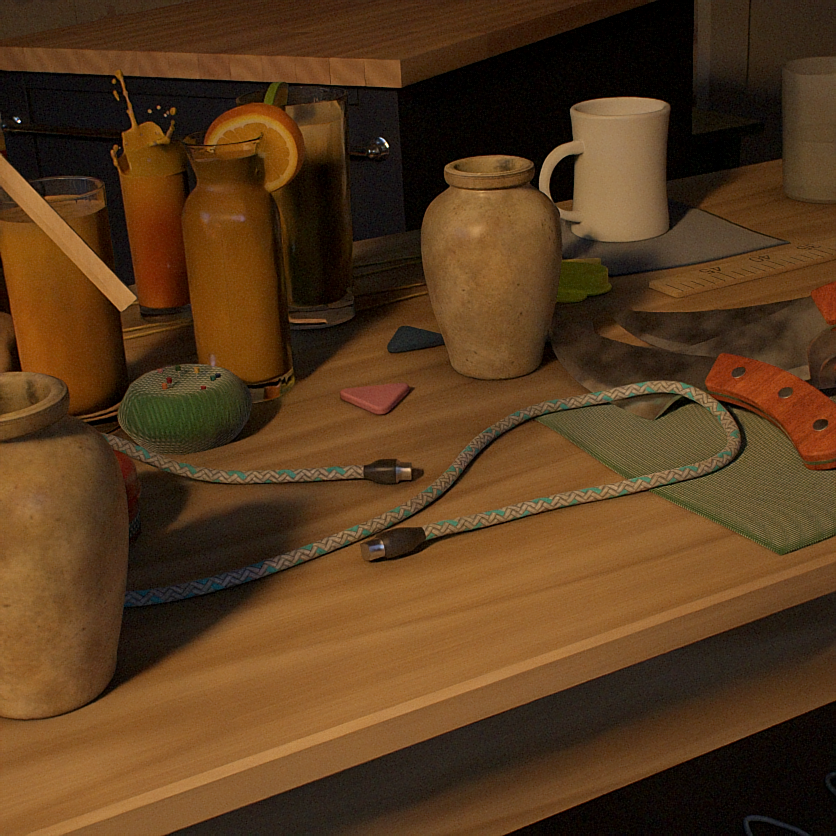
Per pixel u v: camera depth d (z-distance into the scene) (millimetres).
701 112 2940
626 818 1746
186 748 579
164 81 1484
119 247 1605
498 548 722
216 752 575
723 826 1723
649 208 1210
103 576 584
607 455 815
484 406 897
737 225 1242
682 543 717
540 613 661
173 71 1457
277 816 641
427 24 1543
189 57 1441
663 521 740
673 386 858
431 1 1735
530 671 625
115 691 620
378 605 676
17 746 586
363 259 1213
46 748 584
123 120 1538
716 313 913
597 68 1733
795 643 771
